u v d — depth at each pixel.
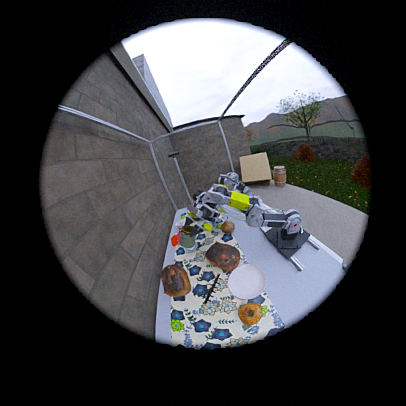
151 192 0.679
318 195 0.914
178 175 2.158
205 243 0.478
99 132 0.195
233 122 2.704
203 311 0.102
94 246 0.093
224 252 0.307
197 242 0.501
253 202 0.287
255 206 0.273
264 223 0.294
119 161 0.364
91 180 0.165
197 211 0.310
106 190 0.242
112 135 0.299
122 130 0.338
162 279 0.210
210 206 0.370
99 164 0.215
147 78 0.828
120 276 0.112
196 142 2.709
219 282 0.226
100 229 0.152
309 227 0.622
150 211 0.566
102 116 0.186
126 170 0.422
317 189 1.166
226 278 0.238
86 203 0.125
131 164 0.486
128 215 0.340
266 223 0.290
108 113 0.225
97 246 0.105
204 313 0.092
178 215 0.907
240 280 0.206
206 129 2.643
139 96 0.617
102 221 0.175
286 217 0.260
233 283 0.202
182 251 0.448
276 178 1.915
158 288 0.217
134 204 0.421
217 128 2.688
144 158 0.698
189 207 0.361
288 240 0.253
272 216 0.297
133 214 0.382
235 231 0.500
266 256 0.266
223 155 2.971
